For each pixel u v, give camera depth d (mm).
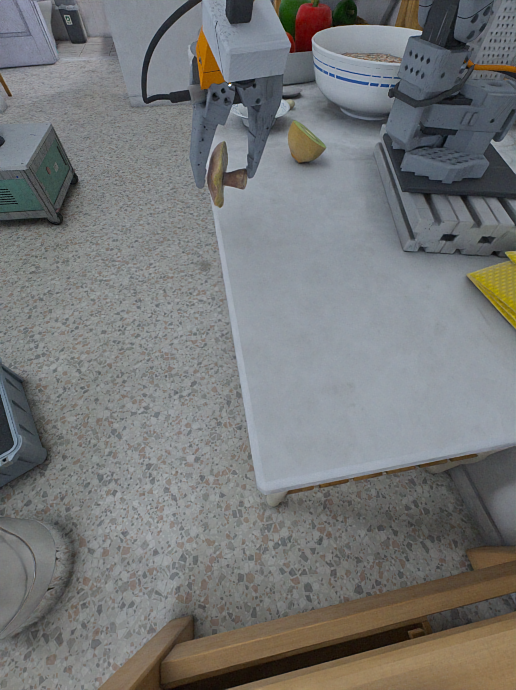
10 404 901
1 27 2900
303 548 838
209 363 1168
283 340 264
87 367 1150
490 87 293
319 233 350
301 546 840
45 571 698
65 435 1003
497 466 783
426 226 306
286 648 490
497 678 295
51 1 3304
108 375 1132
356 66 439
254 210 374
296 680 295
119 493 908
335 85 479
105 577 795
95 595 775
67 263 1474
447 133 326
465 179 334
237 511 886
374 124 526
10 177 1402
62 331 1243
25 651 715
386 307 287
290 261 322
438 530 867
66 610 758
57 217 1610
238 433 1016
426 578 805
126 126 2368
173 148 2172
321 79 498
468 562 826
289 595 780
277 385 239
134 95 2537
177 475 939
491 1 230
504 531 790
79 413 1047
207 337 1237
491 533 821
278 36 151
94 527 858
